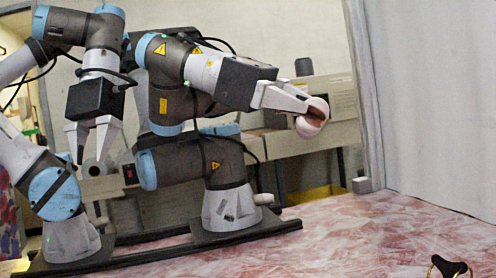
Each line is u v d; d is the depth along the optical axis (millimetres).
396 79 863
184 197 3169
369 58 939
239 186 799
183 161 741
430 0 692
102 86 578
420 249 605
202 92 645
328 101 2588
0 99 4514
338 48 3394
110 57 616
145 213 3098
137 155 739
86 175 2311
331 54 3382
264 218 830
